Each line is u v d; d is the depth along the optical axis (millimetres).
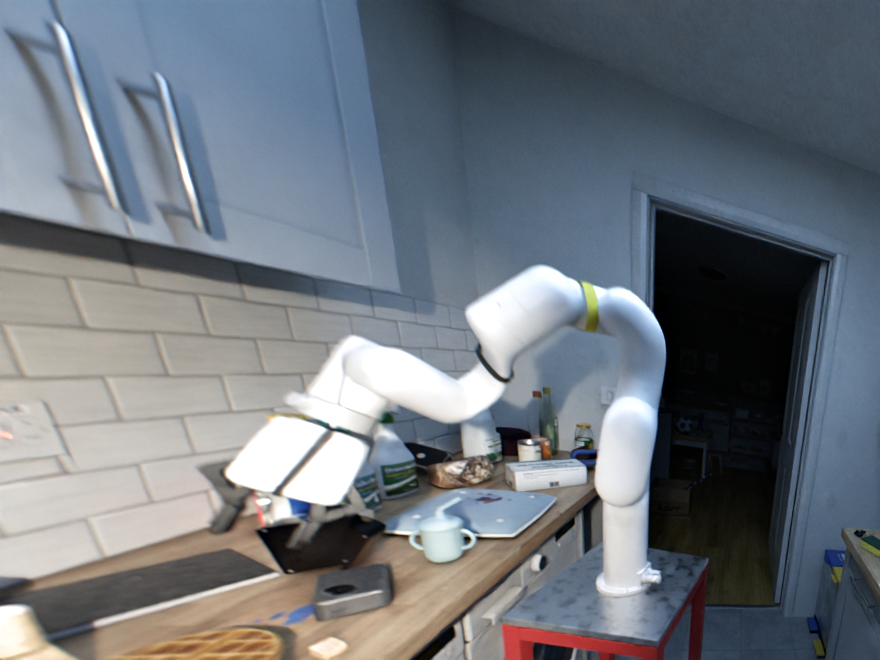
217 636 514
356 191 720
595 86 1381
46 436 575
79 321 600
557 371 1633
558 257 1511
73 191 423
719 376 6313
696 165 1526
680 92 1421
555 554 1225
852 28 1031
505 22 1256
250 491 488
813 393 1978
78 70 397
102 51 433
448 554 808
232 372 785
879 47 1071
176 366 707
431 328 1272
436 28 1196
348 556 721
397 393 526
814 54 1137
